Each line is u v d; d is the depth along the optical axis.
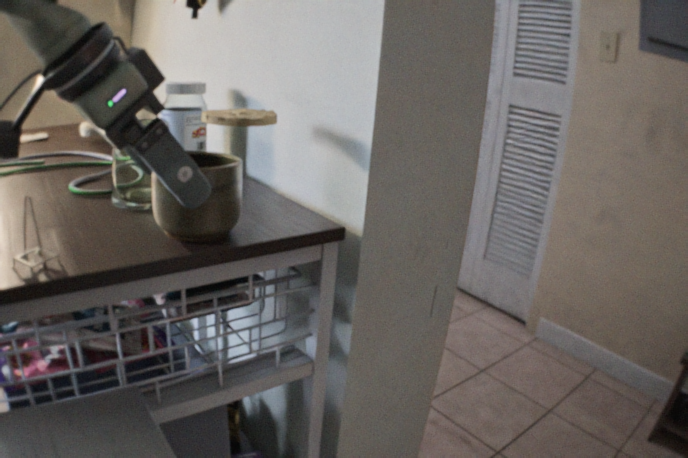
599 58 1.517
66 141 0.864
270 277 0.711
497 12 1.878
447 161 0.580
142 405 0.359
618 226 1.577
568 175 1.722
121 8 1.128
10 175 0.615
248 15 0.663
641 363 1.528
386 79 0.483
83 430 0.318
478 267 2.180
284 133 0.627
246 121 0.496
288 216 0.528
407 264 0.594
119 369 0.413
